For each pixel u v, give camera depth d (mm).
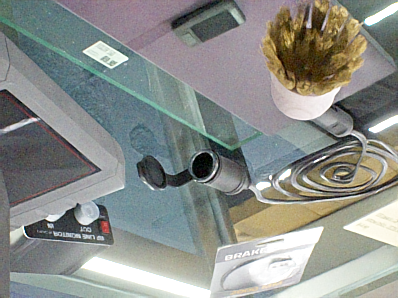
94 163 640
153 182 716
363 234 1019
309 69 581
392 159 856
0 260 137
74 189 664
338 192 896
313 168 822
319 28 597
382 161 854
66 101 599
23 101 549
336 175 858
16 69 531
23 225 695
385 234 1038
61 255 763
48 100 567
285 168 814
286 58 584
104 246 770
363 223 988
